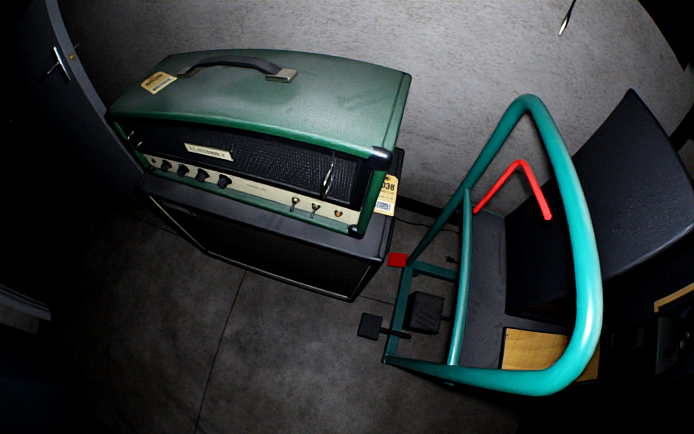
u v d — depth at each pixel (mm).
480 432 782
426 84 610
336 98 299
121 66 651
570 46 281
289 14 490
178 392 786
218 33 557
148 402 732
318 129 269
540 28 296
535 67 403
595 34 192
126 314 891
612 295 421
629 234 161
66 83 285
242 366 879
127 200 1038
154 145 394
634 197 153
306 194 398
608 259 199
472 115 645
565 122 488
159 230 1093
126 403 697
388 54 558
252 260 854
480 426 796
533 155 664
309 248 562
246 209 501
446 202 1083
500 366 402
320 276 768
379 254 482
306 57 352
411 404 854
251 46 606
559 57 332
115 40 498
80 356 725
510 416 805
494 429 782
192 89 307
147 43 559
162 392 770
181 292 978
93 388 671
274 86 307
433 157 870
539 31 305
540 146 617
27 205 1052
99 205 1126
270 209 476
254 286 1024
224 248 828
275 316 980
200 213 568
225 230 630
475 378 240
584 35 222
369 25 487
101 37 452
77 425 506
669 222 83
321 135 266
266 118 274
